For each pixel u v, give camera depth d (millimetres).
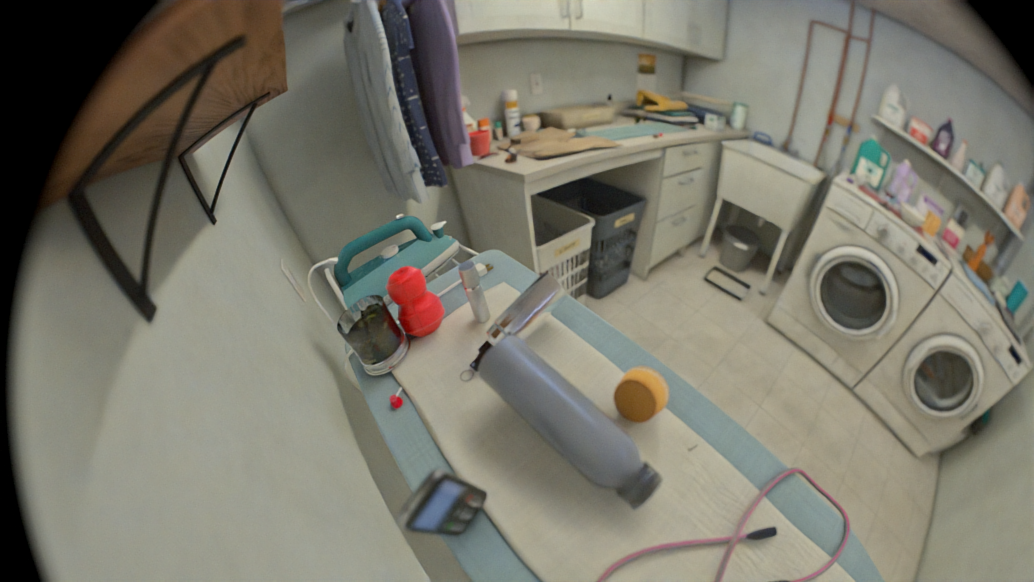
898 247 750
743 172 1359
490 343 414
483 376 335
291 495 193
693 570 275
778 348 1556
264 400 230
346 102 667
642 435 365
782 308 1501
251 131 474
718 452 349
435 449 370
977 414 608
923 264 674
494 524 318
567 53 1030
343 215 984
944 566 549
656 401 326
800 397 1371
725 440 356
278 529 150
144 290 72
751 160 1266
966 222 568
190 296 143
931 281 670
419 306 431
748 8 754
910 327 873
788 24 681
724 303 1765
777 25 738
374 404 412
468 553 301
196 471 97
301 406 317
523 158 951
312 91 542
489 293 520
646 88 1458
